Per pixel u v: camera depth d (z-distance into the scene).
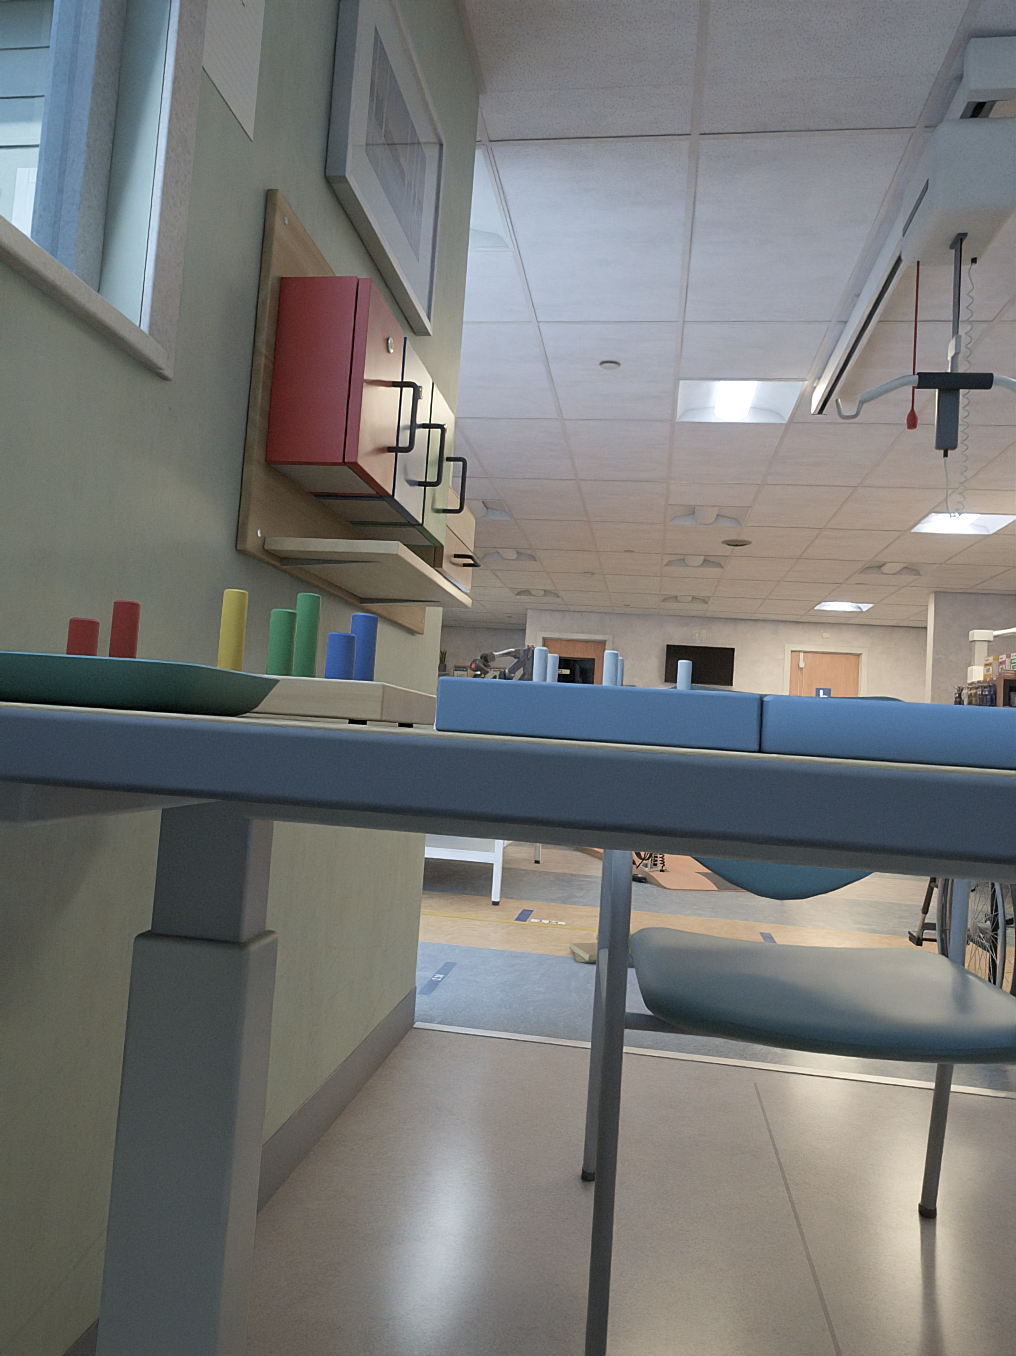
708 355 4.225
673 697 0.355
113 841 1.004
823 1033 1.089
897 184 2.866
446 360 2.378
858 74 2.420
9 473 0.813
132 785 0.323
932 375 2.422
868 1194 1.651
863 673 12.457
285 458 1.282
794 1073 2.246
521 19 2.311
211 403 1.166
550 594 11.923
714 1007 1.107
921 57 2.346
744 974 1.277
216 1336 0.653
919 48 2.317
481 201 3.209
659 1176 1.666
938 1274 1.409
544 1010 2.623
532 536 8.357
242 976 0.668
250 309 1.259
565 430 5.381
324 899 1.687
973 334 3.845
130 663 0.400
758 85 2.485
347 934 1.832
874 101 2.516
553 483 6.551
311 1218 1.448
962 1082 2.263
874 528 7.221
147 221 1.006
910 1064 2.370
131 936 1.051
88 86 0.978
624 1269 1.366
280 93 1.314
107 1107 1.022
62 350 0.874
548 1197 1.564
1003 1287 1.386
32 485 0.843
